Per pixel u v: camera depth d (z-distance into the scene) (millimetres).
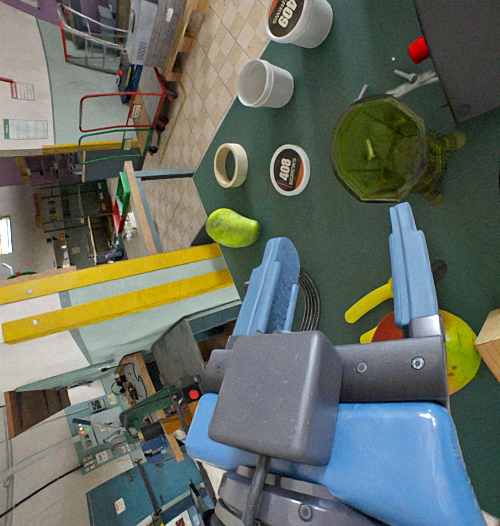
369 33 280
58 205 5875
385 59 274
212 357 122
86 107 2958
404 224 120
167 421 950
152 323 906
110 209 6079
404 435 60
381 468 58
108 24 3541
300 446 56
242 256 609
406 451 57
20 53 2826
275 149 465
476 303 251
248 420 68
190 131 2354
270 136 468
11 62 2713
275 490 63
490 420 253
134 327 849
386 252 338
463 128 230
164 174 1456
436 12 181
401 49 257
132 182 1306
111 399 4785
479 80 183
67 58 3056
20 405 1263
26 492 3644
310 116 389
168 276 699
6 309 480
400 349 77
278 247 167
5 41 2800
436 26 184
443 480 50
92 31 3498
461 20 175
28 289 516
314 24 300
